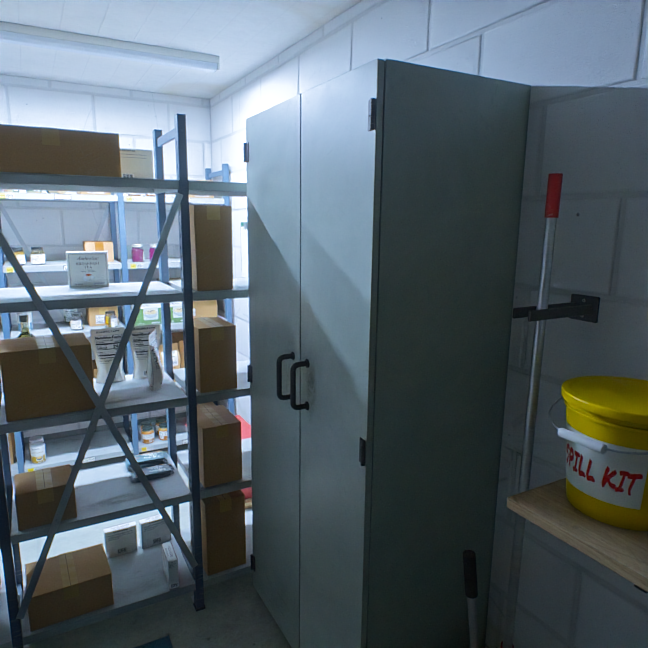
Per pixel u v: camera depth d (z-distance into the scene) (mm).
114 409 1792
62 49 2292
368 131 1150
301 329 1526
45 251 3193
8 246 1558
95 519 1828
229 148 3248
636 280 1125
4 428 1643
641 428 884
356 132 1191
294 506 1679
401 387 1284
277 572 1861
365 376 1244
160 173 2061
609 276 1176
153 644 1908
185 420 3725
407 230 1210
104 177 1652
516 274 1401
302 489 1614
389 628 1413
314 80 2256
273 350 1722
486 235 1328
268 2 1938
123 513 1871
